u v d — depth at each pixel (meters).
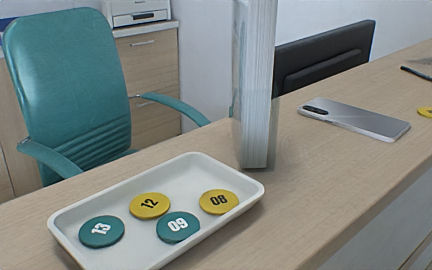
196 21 2.330
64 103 1.509
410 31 1.451
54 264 0.352
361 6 1.560
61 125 1.508
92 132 1.637
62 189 0.457
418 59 0.950
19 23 1.352
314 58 0.883
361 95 0.732
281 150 0.542
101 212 0.412
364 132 0.584
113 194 0.421
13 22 1.344
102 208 0.414
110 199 0.419
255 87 0.445
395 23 1.482
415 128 0.606
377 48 1.563
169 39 2.453
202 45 2.356
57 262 0.355
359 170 0.496
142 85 2.429
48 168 1.506
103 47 1.632
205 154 0.488
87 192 0.452
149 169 0.456
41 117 1.438
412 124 0.619
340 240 0.401
